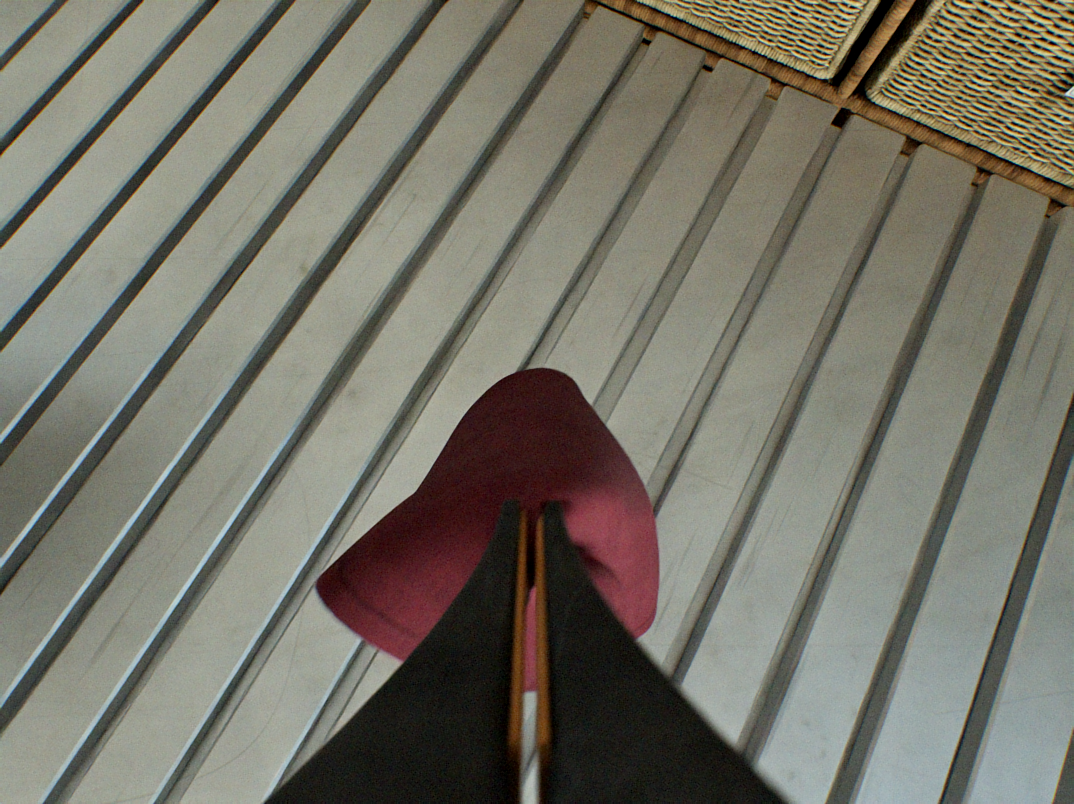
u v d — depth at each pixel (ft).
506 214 0.950
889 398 0.904
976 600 0.789
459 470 0.431
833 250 0.929
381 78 1.049
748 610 0.788
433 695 0.193
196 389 0.875
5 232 0.962
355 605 0.396
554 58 1.073
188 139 0.993
